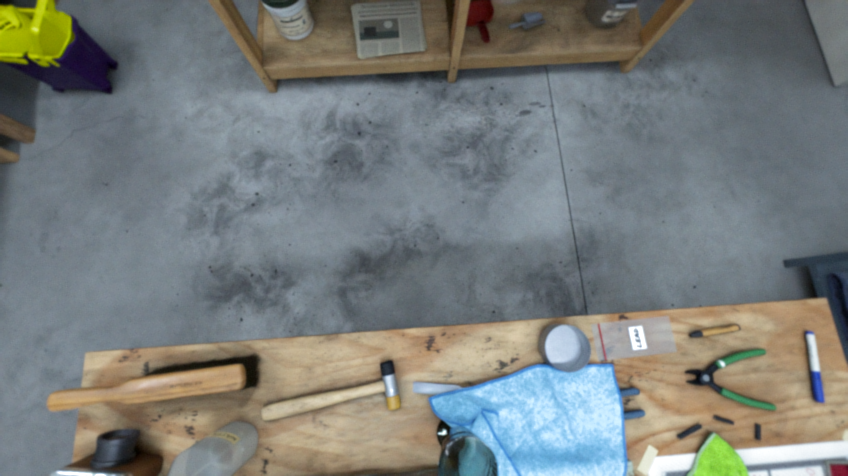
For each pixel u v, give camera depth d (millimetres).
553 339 677
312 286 1505
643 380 667
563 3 1623
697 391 664
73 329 1456
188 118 1663
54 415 1387
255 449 627
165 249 1531
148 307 1478
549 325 686
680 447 643
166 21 1773
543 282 1521
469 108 1692
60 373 1420
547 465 604
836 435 651
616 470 600
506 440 627
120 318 1468
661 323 689
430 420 647
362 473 628
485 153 1644
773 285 1531
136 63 1721
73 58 1454
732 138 1677
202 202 1577
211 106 1677
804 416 657
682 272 1538
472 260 1538
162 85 1697
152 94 1687
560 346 675
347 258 1533
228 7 1254
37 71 1494
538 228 1572
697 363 674
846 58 1678
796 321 693
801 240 1576
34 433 1373
